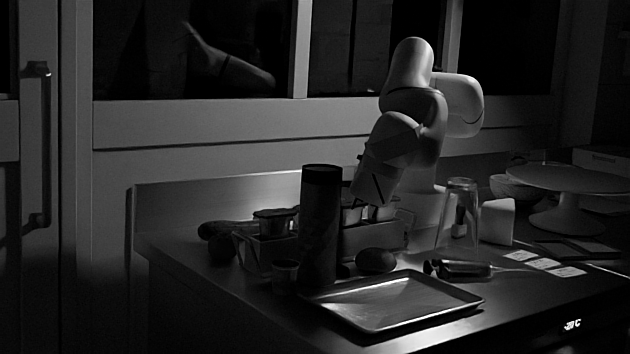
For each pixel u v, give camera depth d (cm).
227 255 132.0
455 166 202.6
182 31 183.4
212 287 122.4
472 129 155.0
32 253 145.5
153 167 163.3
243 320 115.0
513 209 151.9
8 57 138.7
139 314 167.7
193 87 676.8
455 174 203.2
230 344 122.4
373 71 201.0
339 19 190.5
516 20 332.4
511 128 240.0
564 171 177.5
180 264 131.5
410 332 106.4
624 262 147.2
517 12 331.7
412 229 146.9
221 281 122.5
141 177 161.9
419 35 1273.1
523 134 244.5
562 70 249.6
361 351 99.1
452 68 215.7
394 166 123.4
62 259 149.3
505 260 143.7
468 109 142.9
